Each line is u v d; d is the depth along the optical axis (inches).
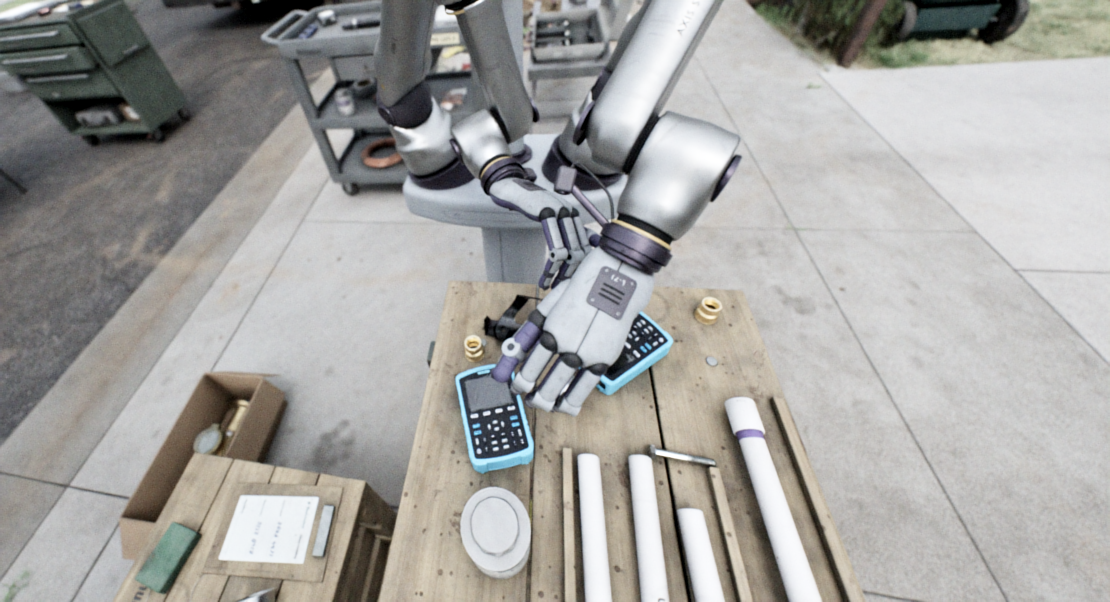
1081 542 37.34
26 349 72.96
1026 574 36.44
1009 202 64.60
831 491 42.47
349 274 73.85
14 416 63.53
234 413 54.29
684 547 17.58
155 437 57.22
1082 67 85.86
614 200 31.93
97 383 65.82
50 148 132.92
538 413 22.78
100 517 50.87
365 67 66.14
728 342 24.09
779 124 86.81
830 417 47.21
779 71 101.72
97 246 91.66
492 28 20.09
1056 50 91.71
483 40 20.37
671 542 18.09
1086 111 76.48
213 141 119.95
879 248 62.06
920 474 42.41
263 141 115.55
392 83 27.91
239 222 90.71
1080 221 60.45
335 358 62.01
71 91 111.80
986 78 87.86
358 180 84.15
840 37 96.76
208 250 85.41
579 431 21.82
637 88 14.04
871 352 51.61
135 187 107.62
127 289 80.28
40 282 85.59
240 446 47.84
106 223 97.63
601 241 15.10
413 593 18.12
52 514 52.31
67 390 65.60
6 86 177.60
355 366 60.57
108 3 105.56
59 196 109.97
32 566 48.36
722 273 62.88
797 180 74.52
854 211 67.69
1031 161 69.85
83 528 50.32
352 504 31.56
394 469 49.89
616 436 21.40
